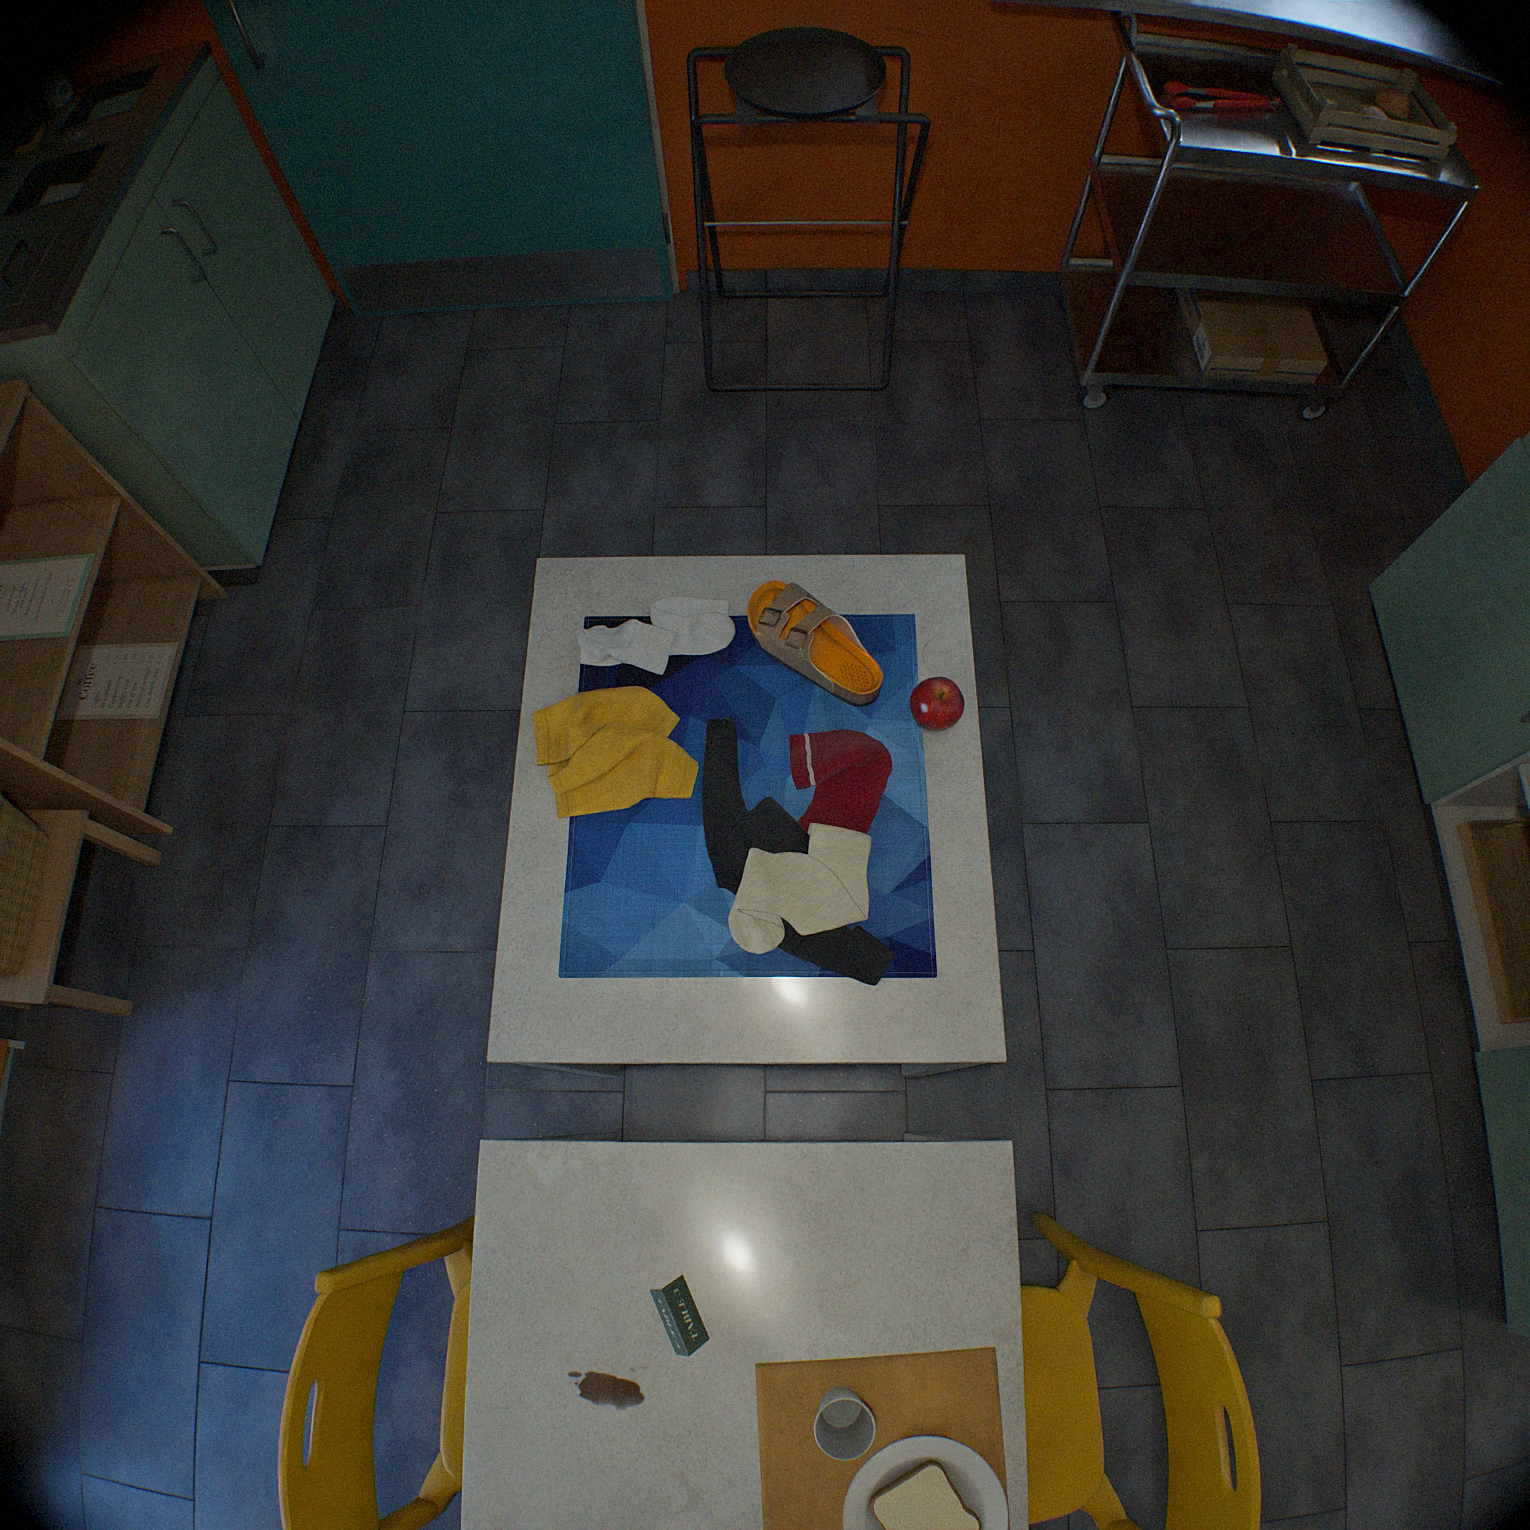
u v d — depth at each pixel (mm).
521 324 2612
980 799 1301
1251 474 2401
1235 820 2069
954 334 2573
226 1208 1808
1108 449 2428
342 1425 1107
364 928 2010
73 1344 1703
